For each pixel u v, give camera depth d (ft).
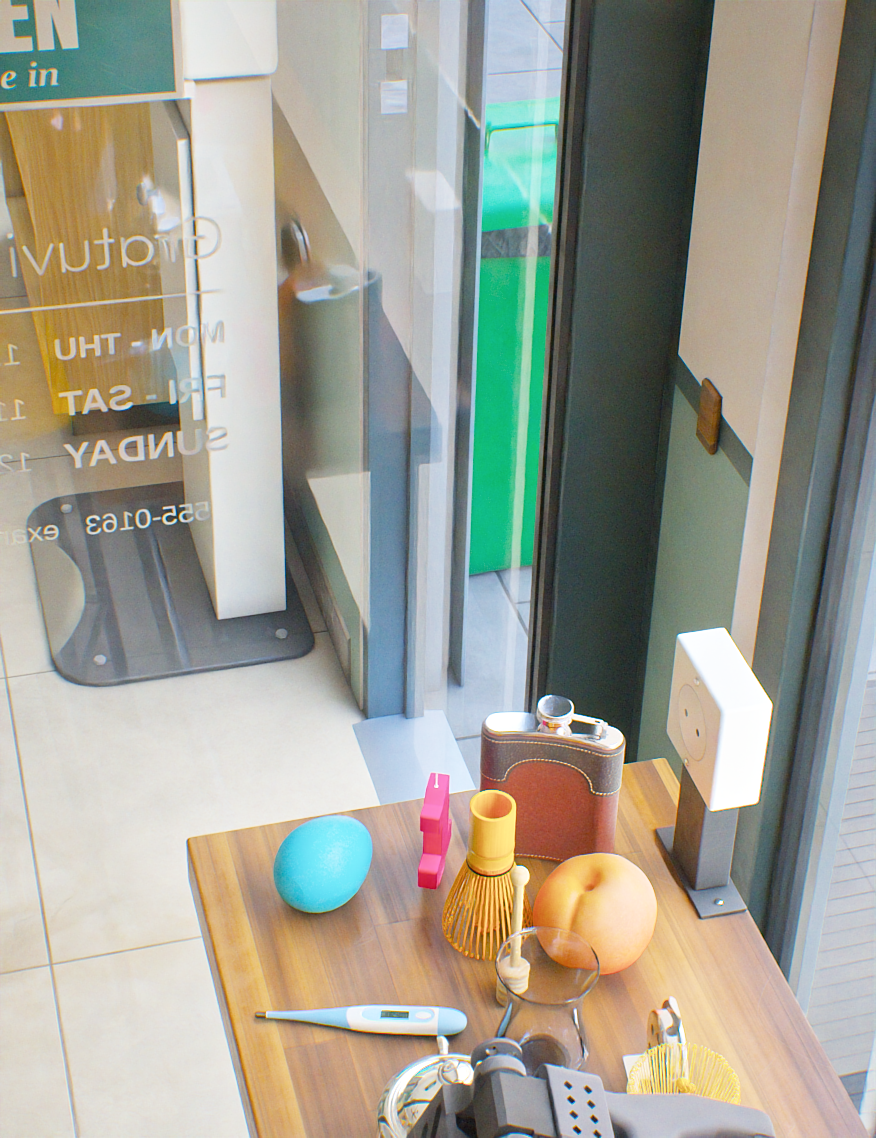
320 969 4.392
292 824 4.755
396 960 4.420
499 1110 2.918
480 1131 2.950
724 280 4.744
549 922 4.283
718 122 4.655
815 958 6.198
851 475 4.612
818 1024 8.440
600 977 4.399
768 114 4.384
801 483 4.634
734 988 4.387
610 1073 4.187
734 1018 4.318
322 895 4.416
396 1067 4.181
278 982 4.358
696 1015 4.321
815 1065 4.223
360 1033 4.251
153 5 4.325
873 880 9.137
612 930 4.242
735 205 4.623
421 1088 3.750
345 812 4.794
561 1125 2.924
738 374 4.737
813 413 4.520
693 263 4.918
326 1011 4.258
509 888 4.536
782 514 4.763
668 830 4.766
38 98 4.369
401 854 4.686
